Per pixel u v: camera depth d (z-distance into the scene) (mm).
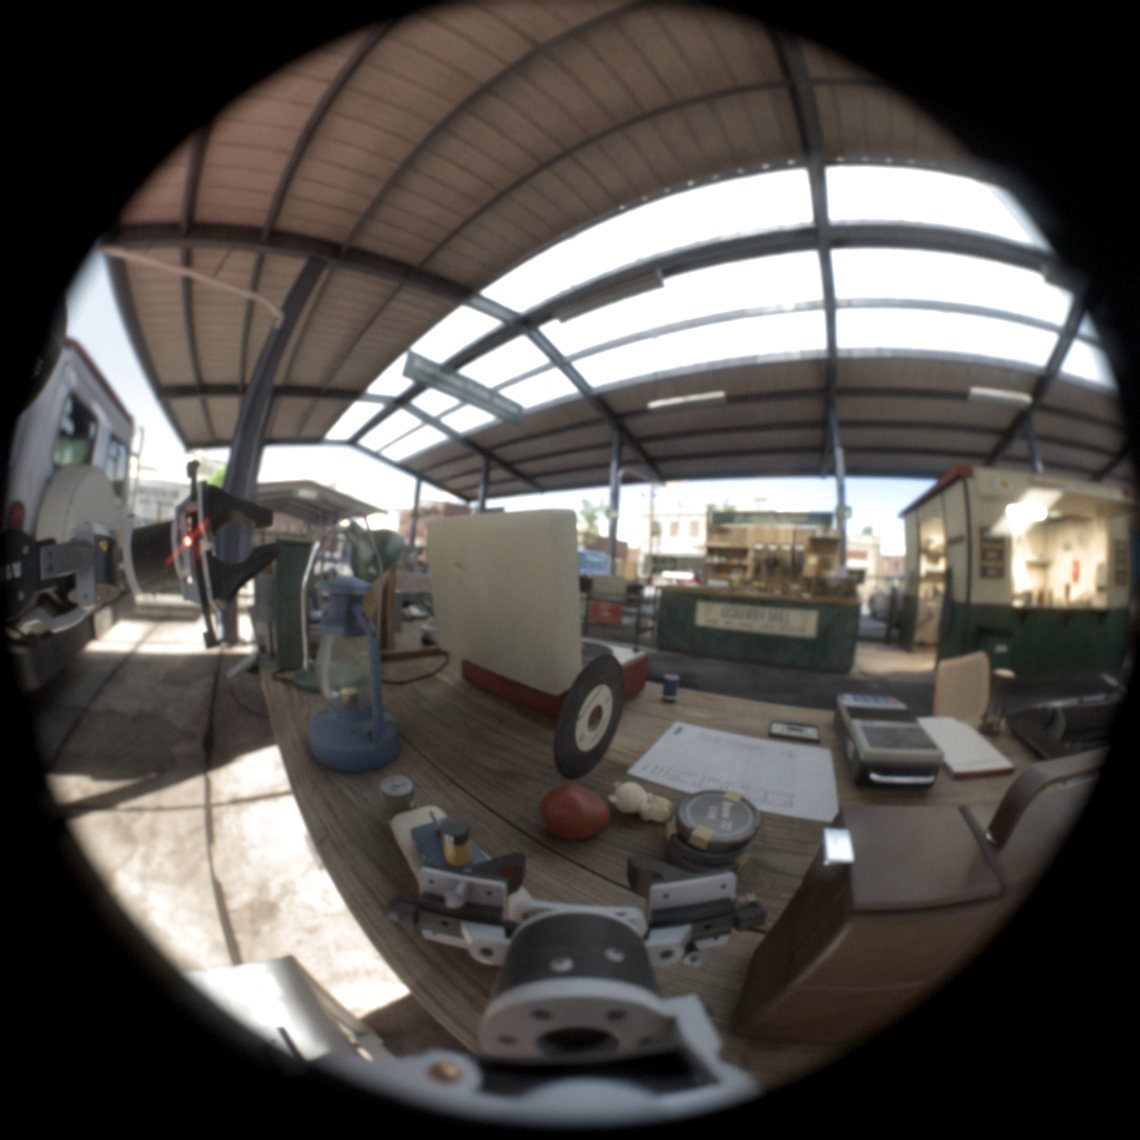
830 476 7352
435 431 10200
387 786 240
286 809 739
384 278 3048
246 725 1133
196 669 1411
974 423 3325
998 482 1587
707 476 9584
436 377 3976
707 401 4454
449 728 485
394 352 5713
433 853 170
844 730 398
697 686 2838
